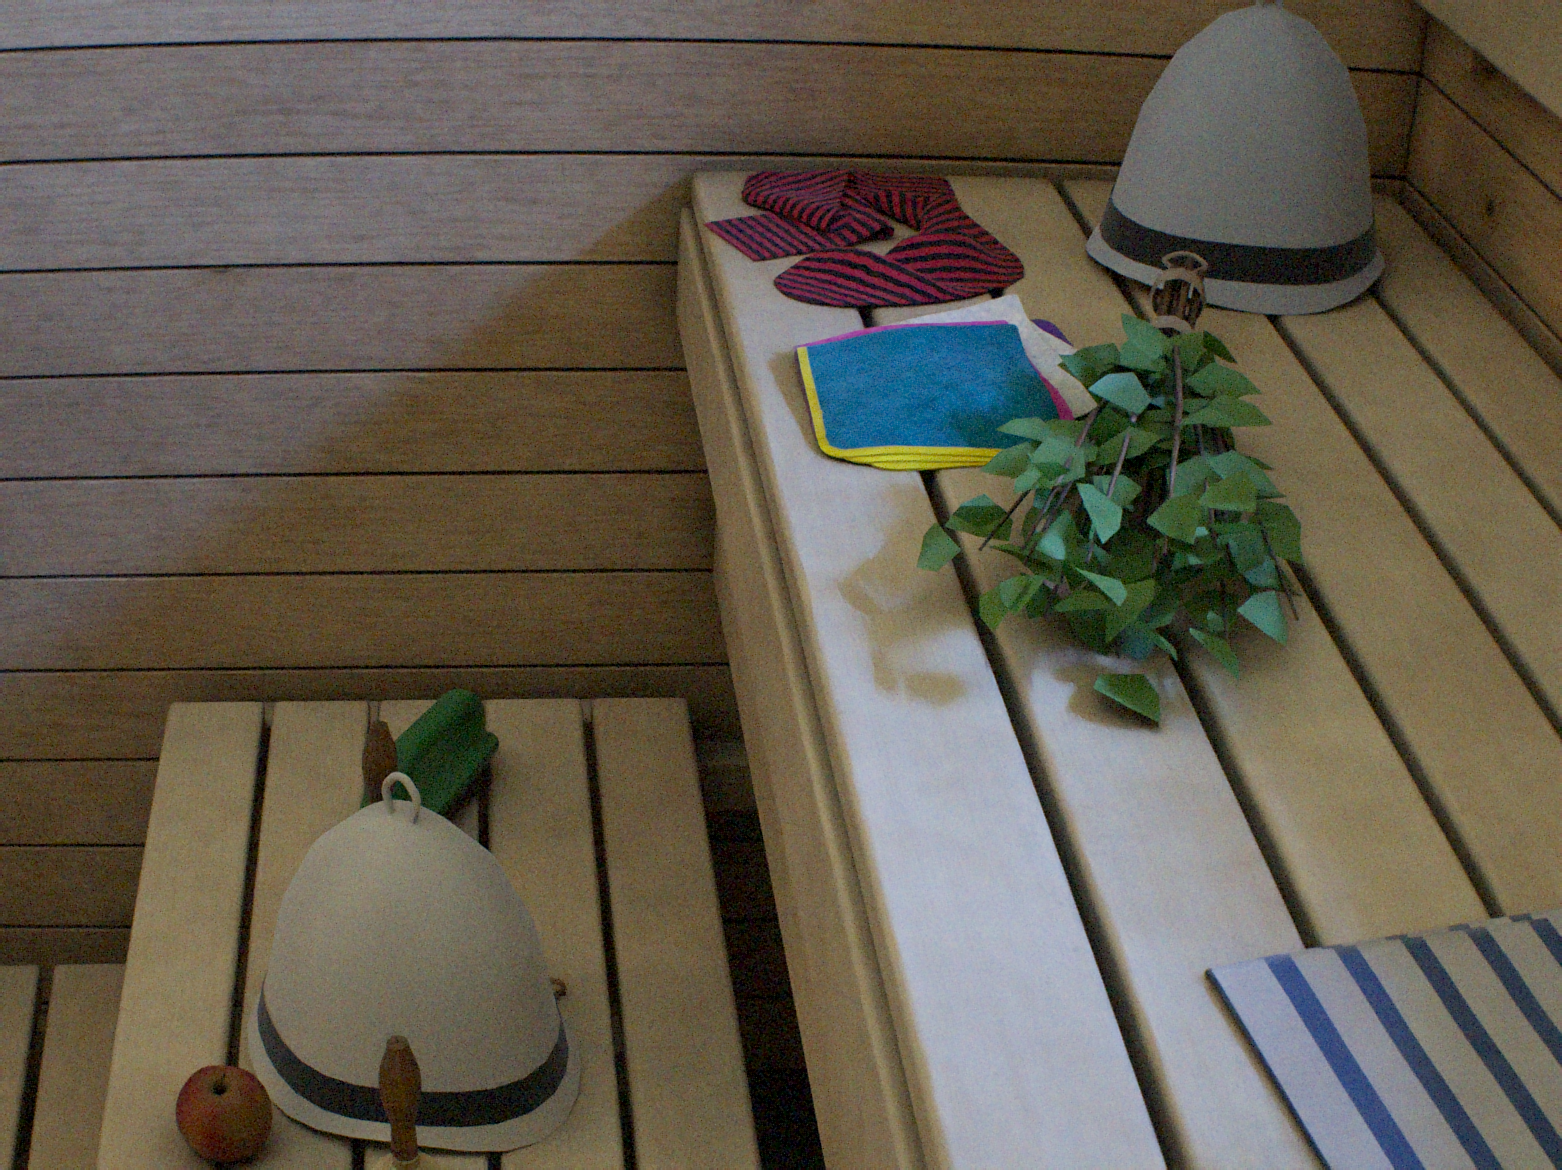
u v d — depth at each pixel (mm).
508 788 1906
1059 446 1285
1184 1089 944
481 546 1998
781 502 1365
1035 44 1805
